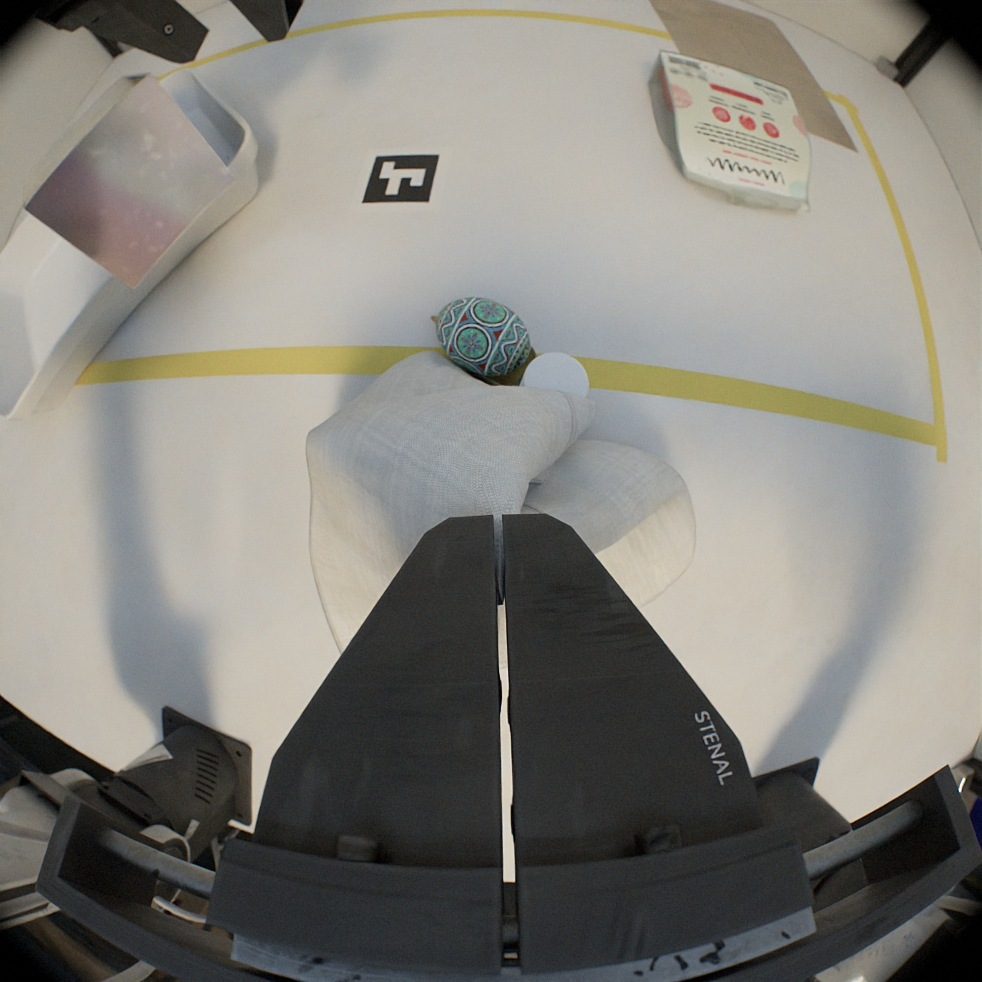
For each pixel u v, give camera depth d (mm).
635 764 50
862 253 261
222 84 294
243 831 1045
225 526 272
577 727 56
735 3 278
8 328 259
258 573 270
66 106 290
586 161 273
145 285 267
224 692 268
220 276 280
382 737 56
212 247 282
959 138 211
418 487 126
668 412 264
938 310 256
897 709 245
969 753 233
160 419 278
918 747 241
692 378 264
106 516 277
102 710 272
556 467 194
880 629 250
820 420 259
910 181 261
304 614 268
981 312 252
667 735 53
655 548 243
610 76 276
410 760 53
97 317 241
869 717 247
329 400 272
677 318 266
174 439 277
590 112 275
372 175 278
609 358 267
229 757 260
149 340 281
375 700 61
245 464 273
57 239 286
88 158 126
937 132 246
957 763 234
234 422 275
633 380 265
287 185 281
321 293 276
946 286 256
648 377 265
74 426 282
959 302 254
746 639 256
